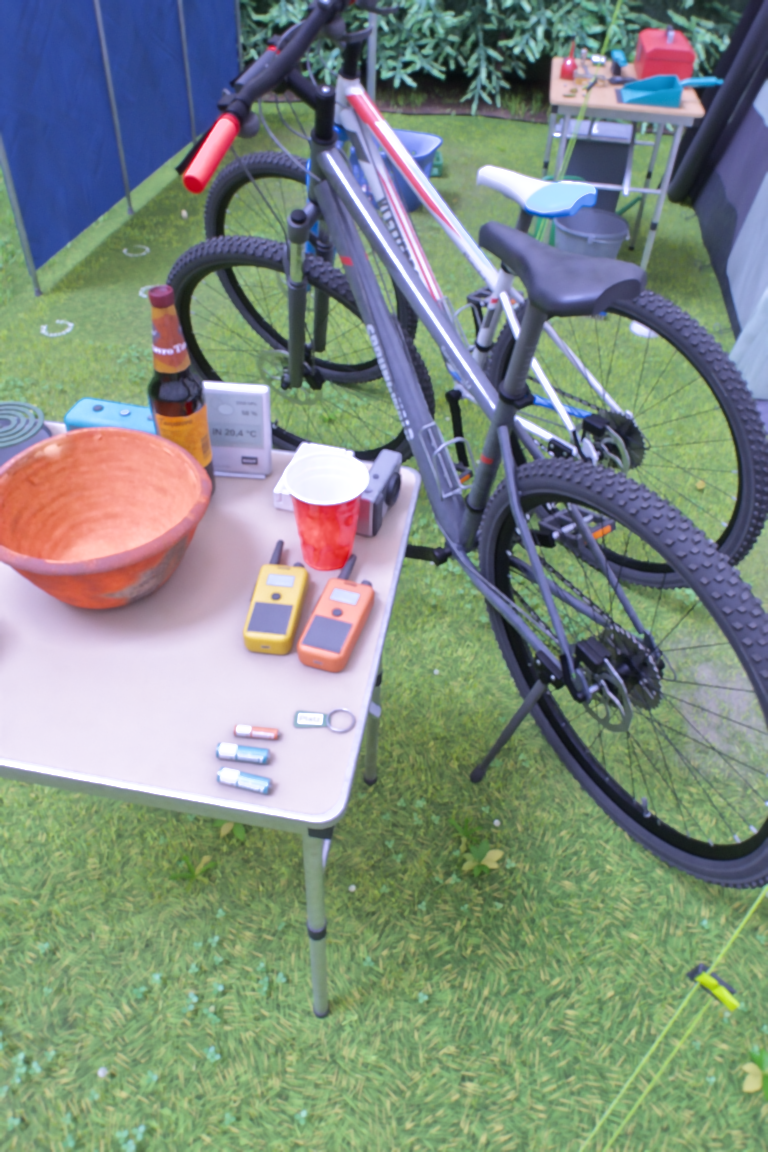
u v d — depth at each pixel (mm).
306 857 880
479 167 4299
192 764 754
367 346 2798
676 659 1797
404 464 2302
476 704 1689
